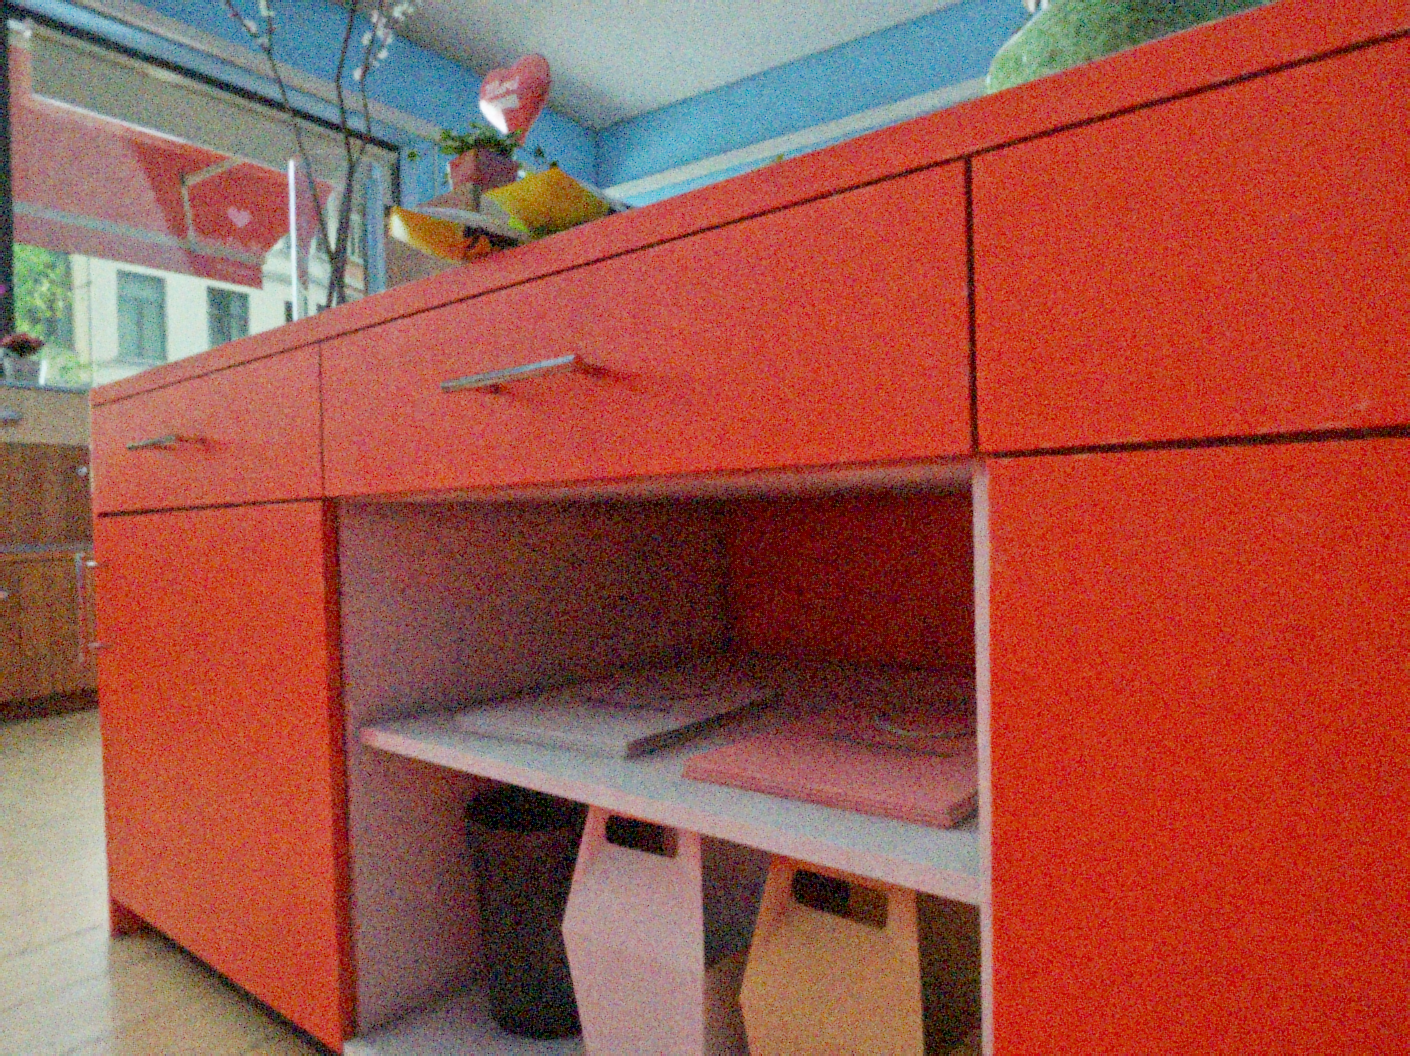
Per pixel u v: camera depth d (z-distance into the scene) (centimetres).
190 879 126.8
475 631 114.5
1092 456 48.3
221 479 116.9
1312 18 41.5
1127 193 46.8
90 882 172.7
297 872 106.4
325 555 101.0
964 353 52.7
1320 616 41.9
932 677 124.7
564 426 74.7
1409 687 39.9
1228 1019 44.7
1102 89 47.4
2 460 330.5
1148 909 47.0
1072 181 48.6
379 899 104.0
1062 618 49.5
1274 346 42.8
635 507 136.9
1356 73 40.5
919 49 558.0
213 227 635.9
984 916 54.8
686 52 594.1
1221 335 44.2
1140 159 46.4
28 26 410.3
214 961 122.4
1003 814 51.9
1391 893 40.4
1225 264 44.1
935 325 53.8
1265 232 42.9
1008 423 51.1
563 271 75.2
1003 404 51.3
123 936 149.3
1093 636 48.5
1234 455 44.0
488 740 94.6
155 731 133.6
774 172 60.8
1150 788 46.8
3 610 316.9
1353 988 41.4
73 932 151.0
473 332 82.2
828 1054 70.1
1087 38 63.5
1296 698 42.6
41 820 210.7
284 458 105.8
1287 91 42.2
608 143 703.7
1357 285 40.7
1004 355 51.2
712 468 64.9
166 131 462.4
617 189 691.5
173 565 127.6
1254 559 43.6
